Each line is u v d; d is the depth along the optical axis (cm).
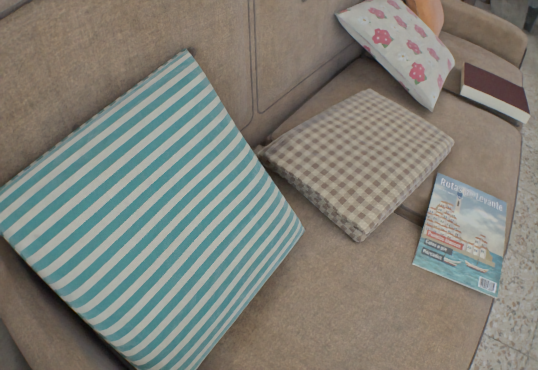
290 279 60.7
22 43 29.4
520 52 124.1
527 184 133.2
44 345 35.8
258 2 64.3
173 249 43.7
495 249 62.3
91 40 37.7
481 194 72.4
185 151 45.8
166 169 43.9
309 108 94.7
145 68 48.0
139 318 39.8
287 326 55.5
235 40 62.5
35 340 35.9
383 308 57.1
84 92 41.1
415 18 101.2
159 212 43.0
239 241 50.6
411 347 51.3
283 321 56.1
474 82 99.8
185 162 45.8
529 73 213.3
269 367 51.0
